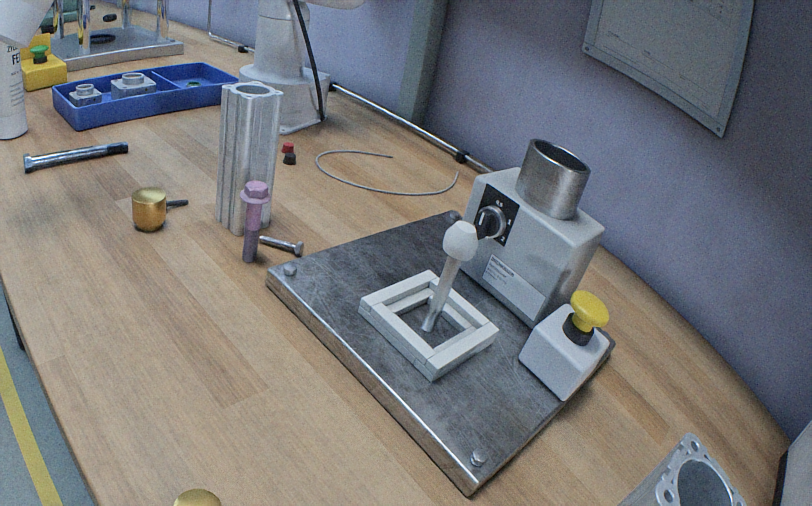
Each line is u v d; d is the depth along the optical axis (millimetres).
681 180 452
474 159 718
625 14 416
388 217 585
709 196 417
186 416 368
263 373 401
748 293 393
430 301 438
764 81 265
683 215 467
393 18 790
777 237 327
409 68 768
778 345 355
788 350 338
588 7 467
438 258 496
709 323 467
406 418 360
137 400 376
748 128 320
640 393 399
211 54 1096
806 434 264
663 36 380
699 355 447
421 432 349
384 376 378
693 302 486
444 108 788
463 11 659
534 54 588
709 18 299
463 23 672
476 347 388
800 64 192
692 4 312
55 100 780
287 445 355
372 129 795
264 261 504
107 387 383
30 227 532
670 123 435
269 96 439
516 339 416
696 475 161
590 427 369
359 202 604
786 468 282
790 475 262
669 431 362
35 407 1434
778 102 256
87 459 337
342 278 460
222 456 346
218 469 338
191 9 1346
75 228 532
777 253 332
